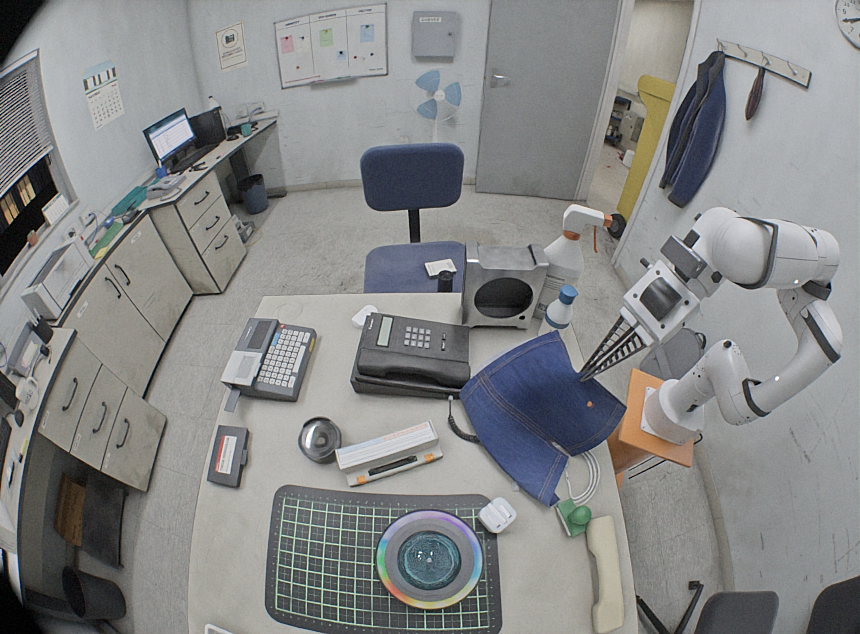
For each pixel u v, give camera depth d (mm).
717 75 755
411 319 603
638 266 1724
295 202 2440
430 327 600
